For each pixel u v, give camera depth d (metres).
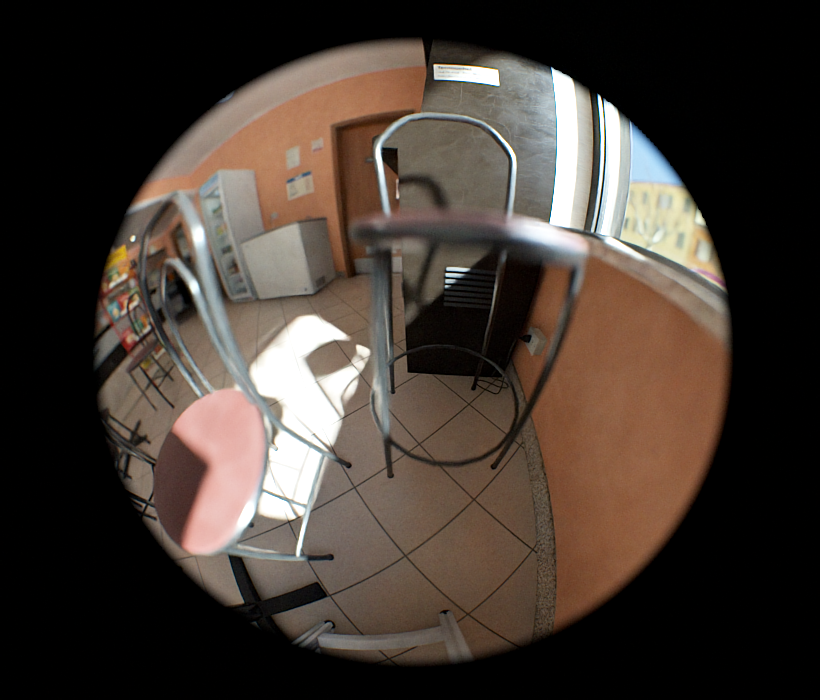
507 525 0.416
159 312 1.327
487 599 0.219
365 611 0.199
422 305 0.731
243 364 0.223
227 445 0.219
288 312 1.660
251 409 0.291
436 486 0.557
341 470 0.598
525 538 0.365
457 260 0.596
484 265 0.593
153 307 0.163
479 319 0.739
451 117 0.224
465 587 0.267
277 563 0.273
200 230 0.107
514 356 0.881
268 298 2.087
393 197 1.752
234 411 0.279
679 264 0.128
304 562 0.305
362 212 1.892
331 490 0.532
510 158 0.276
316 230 1.693
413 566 0.339
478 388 0.901
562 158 0.306
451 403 0.840
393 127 0.242
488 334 0.633
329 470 0.593
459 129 0.297
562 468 0.391
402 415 0.797
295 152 1.210
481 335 0.789
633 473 0.160
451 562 0.343
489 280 0.626
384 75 0.556
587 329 0.377
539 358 0.638
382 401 0.316
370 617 0.182
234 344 0.203
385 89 0.715
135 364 0.385
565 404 0.451
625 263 0.149
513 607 0.171
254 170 1.263
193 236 0.103
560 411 0.470
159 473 0.114
